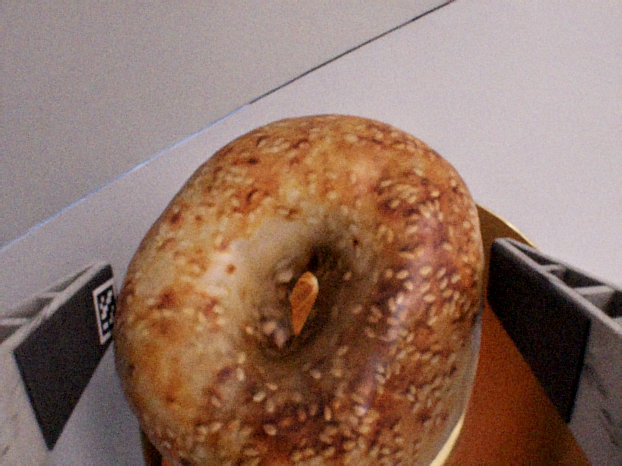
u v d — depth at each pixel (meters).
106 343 0.109
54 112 0.220
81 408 0.247
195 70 0.252
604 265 0.260
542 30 0.315
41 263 0.275
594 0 0.323
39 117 0.217
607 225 0.267
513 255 0.105
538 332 0.092
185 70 0.248
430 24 0.319
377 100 0.300
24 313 0.091
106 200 0.287
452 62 0.308
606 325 0.070
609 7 0.321
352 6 0.276
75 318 0.095
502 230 0.203
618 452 0.065
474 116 0.294
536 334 0.092
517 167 0.282
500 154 0.285
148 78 0.238
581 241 0.265
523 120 0.292
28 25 0.174
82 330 0.098
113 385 0.251
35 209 0.270
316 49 0.294
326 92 0.304
